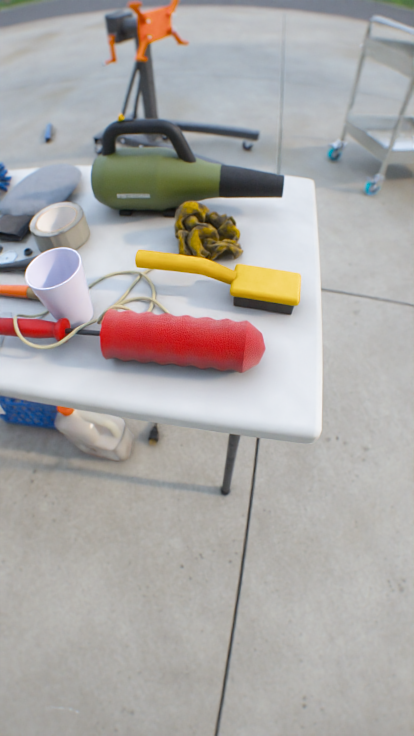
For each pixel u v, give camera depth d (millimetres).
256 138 2036
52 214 602
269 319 519
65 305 455
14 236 615
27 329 463
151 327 436
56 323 458
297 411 449
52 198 633
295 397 459
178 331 430
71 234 570
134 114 2074
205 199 668
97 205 668
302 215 644
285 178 711
